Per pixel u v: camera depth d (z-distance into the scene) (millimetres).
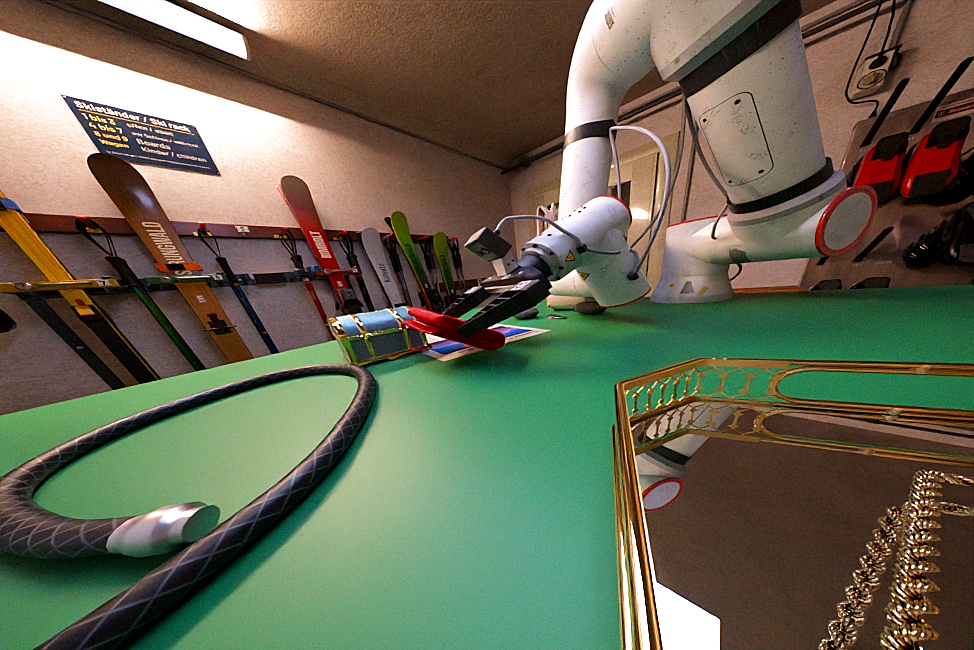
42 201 800
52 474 173
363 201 1480
